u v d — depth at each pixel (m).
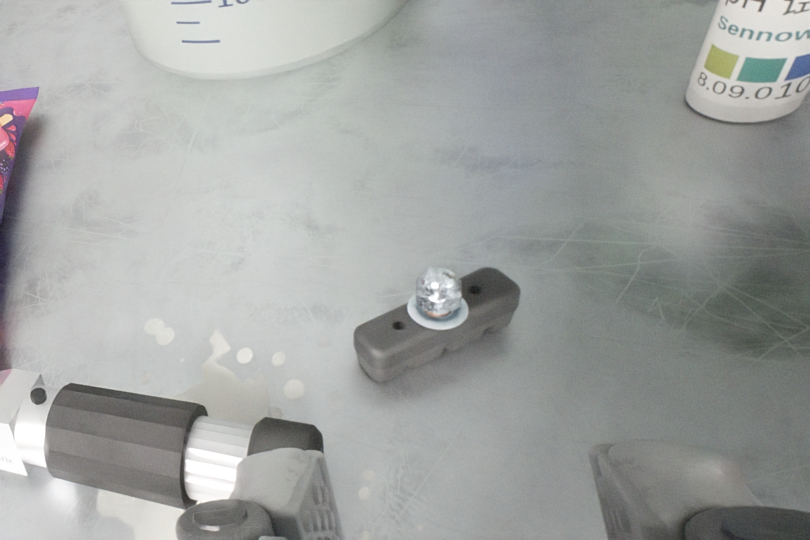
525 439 0.205
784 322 0.200
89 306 0.302
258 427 0.205
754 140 0.240
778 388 0.190
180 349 0.270
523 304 0.232
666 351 0.206
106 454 0.220
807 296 0.202
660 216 0.234
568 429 0.202
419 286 0.214
